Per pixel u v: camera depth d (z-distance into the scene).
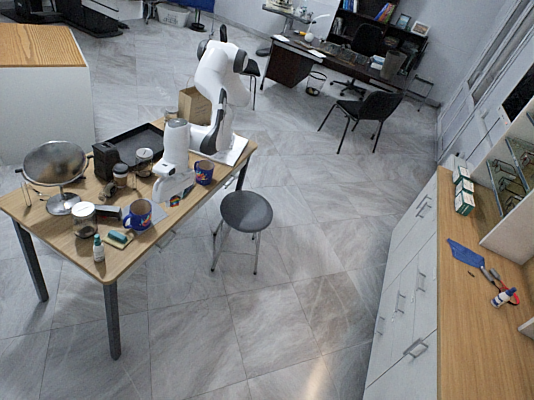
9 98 2.033
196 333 1.692
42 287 1.565
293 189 2.858
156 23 5.676
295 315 1.908
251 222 1.792
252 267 2.102
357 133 4.083
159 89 3.744
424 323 1.324
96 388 1.410
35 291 1.665
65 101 2.238
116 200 1.334
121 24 5.082
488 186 2.101
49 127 2.285
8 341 1.468
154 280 1.869
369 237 2.601
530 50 2.869
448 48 5.253
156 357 1.560
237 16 6.677
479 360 1.100
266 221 1.839
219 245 2.178
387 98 3.156
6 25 2.347
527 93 2.330
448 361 1.070
